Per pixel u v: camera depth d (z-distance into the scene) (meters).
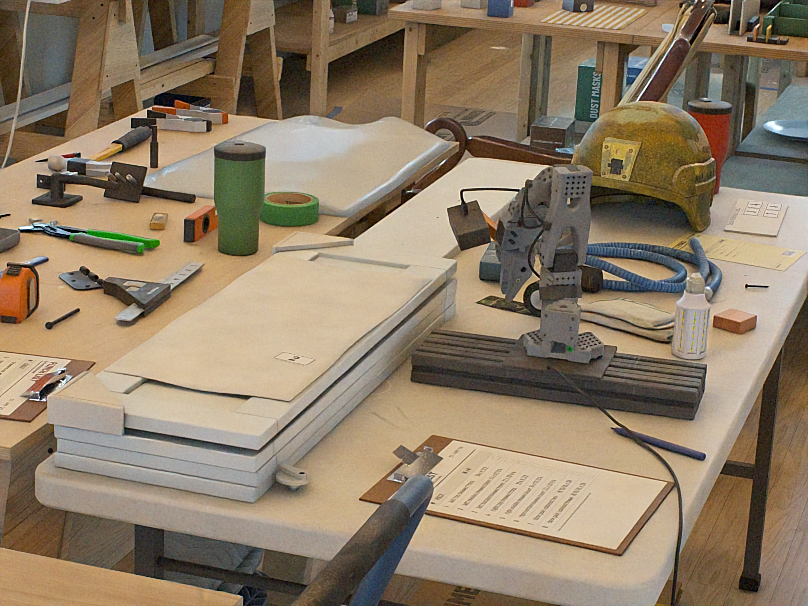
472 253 3.290
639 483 2.360
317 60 7.598
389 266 2.926
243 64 7.357
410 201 3.524
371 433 2.486
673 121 3.441
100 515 2.297
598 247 3.295
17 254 3.101
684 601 3.778
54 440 2.667
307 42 7.750
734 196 3.745
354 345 2.552
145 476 2.297
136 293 2.869
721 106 3.691
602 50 4.921
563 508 2.278
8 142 5.981
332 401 2.477
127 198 3.428
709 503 4.241
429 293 2.830
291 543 2.221
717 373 2.767
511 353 2.663
